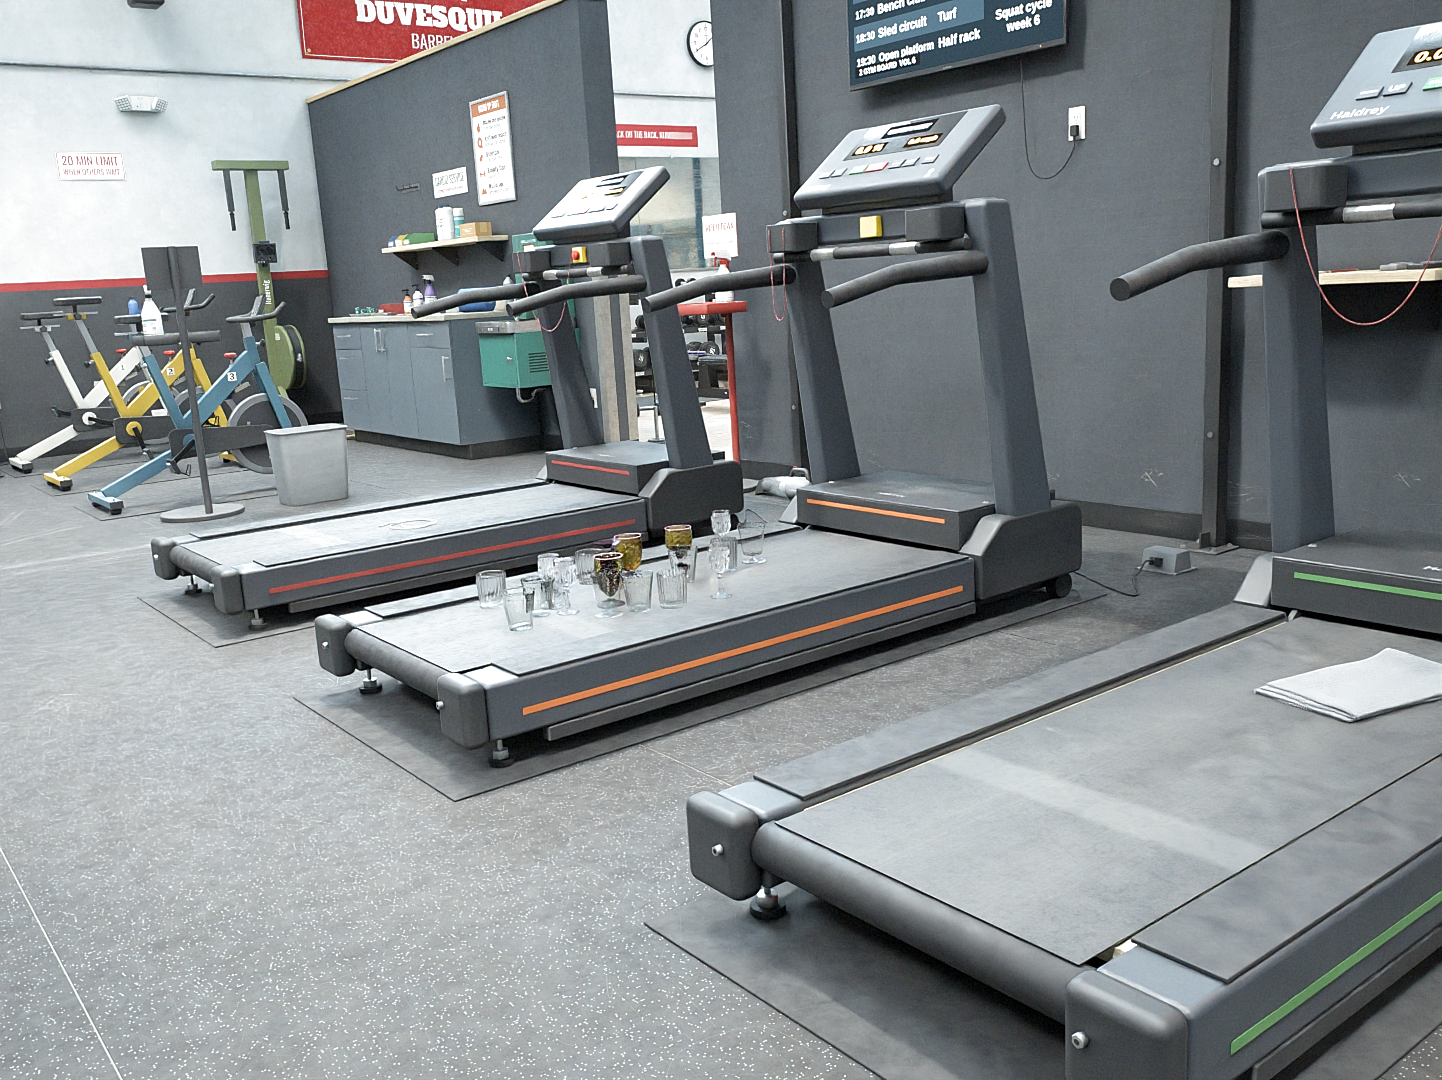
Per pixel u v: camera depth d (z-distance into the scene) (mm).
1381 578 2696
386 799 2642
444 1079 1689
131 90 9526
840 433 4275
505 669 2766
